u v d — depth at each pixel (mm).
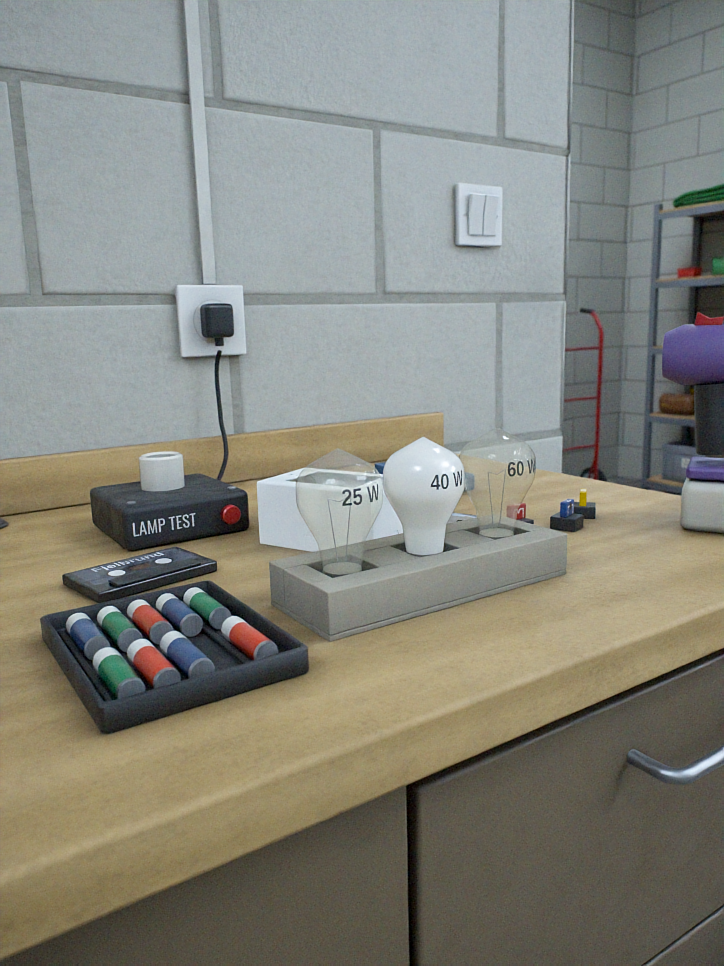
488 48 1090
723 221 4445
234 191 915
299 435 992
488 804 431
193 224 894
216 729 367
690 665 532
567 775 467
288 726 367
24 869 276
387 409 1089
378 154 1019
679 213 4215
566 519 689
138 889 301
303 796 339
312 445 1005
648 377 4520
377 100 1004
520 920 463
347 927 386
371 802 382
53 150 801
